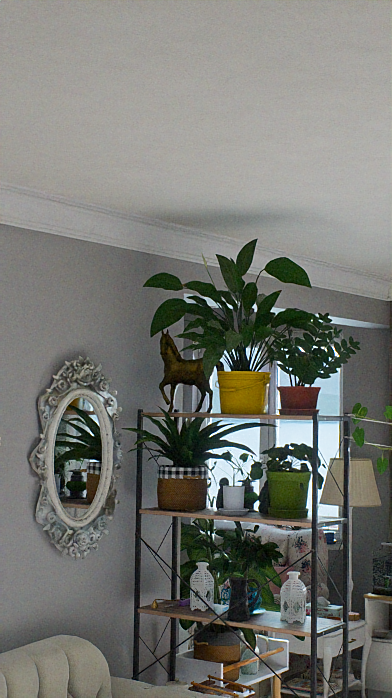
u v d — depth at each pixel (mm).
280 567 7701
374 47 2648
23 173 4177
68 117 3341
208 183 4315
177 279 5145
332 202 4685
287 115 3281
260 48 2666
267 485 4961
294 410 4759
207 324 4931
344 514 4834
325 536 7802
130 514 5185
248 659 5498
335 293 6966
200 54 2718
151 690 4771
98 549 4986
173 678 5280
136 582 5063
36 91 3065
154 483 5346
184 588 5752
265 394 4935
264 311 4957
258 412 4907
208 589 5028
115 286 5115
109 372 5069
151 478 5326
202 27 2523
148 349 5320
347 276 6980
